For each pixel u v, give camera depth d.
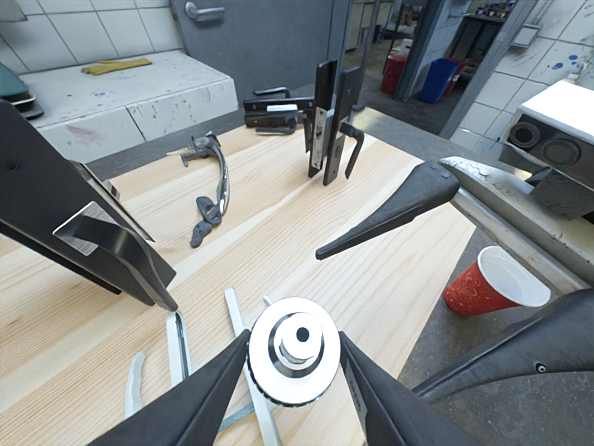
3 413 0.241
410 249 0.408
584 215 0.121
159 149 0.569
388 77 3.034
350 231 0.137
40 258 0.359
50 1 0.735
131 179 0.489
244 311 0.322
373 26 0.609
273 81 1.424
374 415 0.059
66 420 0.240
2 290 0.323
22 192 0.158
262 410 0.229
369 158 0.589
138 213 0.429
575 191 0.110
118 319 0.307
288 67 1.448
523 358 0.091
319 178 0.525
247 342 0.099
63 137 0.603
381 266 0.382
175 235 0.400
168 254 0.375
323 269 0.372
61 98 0.676
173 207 0.443
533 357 0.091
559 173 0.114
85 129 0.626
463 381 0.090
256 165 0.544
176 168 0.521
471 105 1.236
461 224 0.454
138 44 0.948
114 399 0.253
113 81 0.777
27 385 0.257
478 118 1.243
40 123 0.580
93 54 0.871
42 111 0.589
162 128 0.771
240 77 1.247
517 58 1.022
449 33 2.842
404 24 5.656
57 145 0.603
